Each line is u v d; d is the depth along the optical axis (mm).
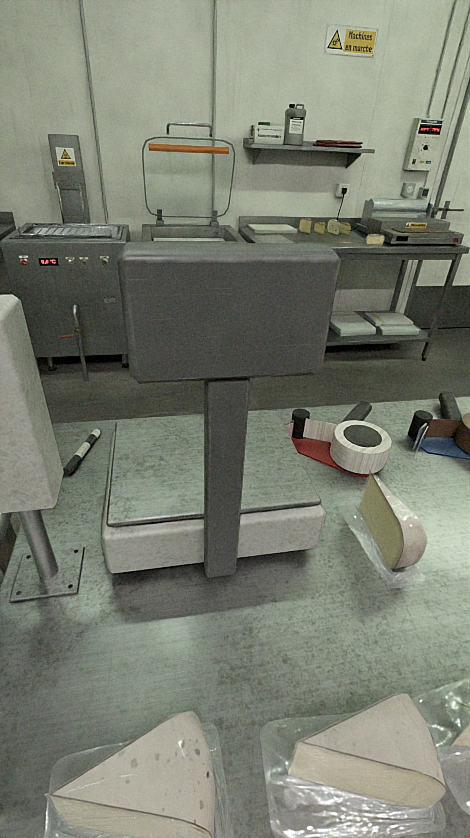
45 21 2382
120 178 2874
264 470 634
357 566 630
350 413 934
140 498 574
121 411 2553
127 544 553
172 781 337
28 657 502
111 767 344
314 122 2892
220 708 465
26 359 417
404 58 2779
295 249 350
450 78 2890
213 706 466
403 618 563
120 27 2451
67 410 2538
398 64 2792
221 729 448
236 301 353
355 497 755
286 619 555
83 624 539
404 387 2957
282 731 449
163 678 488
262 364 392
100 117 2668
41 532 541
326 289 361
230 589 589
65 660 501
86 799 326
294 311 368
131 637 527
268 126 2672
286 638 534
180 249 332
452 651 528
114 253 2491
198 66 2614
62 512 698
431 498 761
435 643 536
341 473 810
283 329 376
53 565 582
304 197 3152
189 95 2686
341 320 3342
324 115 2880
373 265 3552
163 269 328
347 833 384
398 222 2878
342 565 631
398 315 3438
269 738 443
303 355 394
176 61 2581
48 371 2947
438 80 2884
